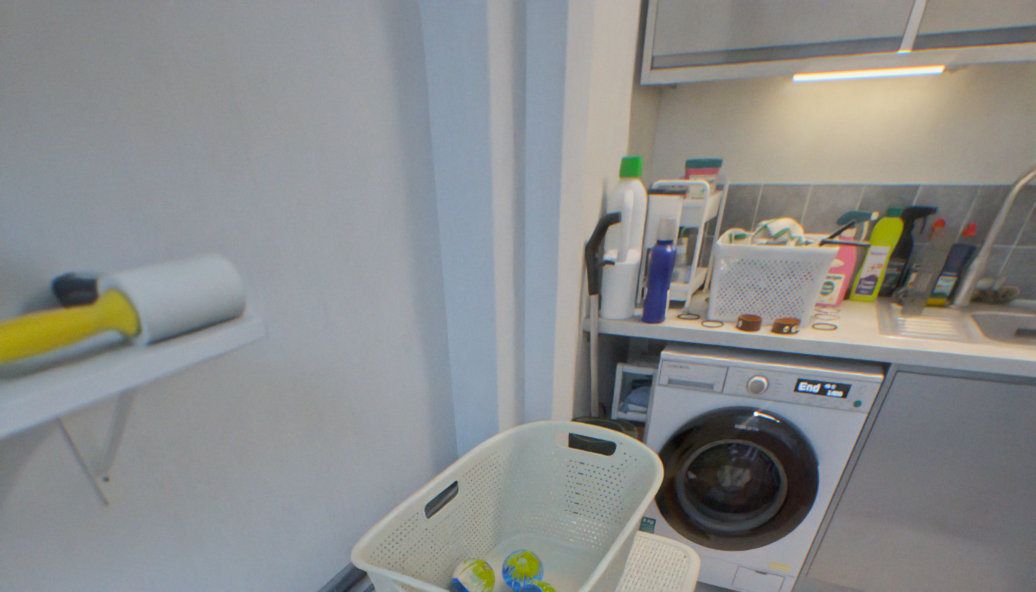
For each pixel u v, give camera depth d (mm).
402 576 753
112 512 642
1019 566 1592
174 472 699
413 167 949
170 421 676
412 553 997
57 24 485
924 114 1568
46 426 559
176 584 745
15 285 507
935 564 1691
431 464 1271
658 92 1762
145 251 599
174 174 605
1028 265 1652
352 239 866
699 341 1588
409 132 917
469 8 840
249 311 735
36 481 564
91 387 393
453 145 962
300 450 886
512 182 1034
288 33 680
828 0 1289
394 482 1154
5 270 498
